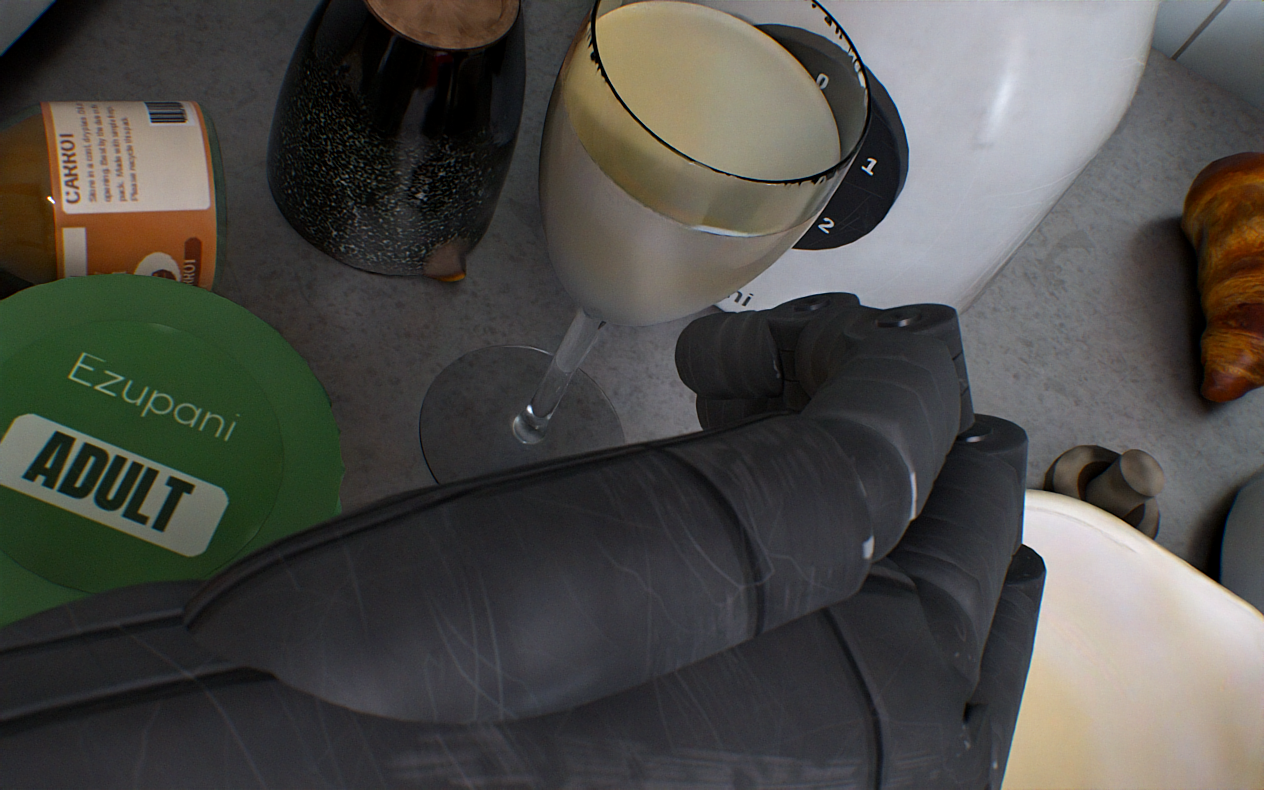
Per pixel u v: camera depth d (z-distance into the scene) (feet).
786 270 1.523
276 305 1.464
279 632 0.322
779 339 0.534
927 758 0.390
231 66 1.592
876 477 0.389
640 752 0.347
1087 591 1.496
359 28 1.317
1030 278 1.833
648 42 1.092
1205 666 1.449
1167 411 1.796
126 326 0.948
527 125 1.688
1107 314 1.846
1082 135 1.424
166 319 0.960
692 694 0.358
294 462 0.940
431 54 1.310
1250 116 2.152
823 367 0.509
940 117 1.350
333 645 0.323
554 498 0.355
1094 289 1.861
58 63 1.522
